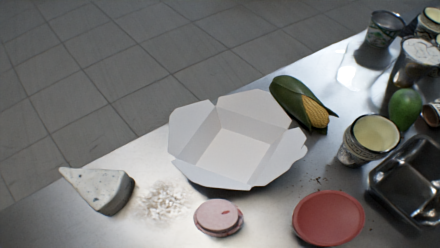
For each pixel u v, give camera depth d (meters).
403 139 0.600
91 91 1.626
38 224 0.520
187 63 1.705
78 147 1.466
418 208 0.526
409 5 2.014
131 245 0.507
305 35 1.811
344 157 0.549
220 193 0.554
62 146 1.469
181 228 0.523
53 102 1.597
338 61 0.699
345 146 0.507
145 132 1.503
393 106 0.580
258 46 1.763
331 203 0.449
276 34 1.813
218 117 0.590
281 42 1.779
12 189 1.354
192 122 0.535
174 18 1.895
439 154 0.502
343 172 0.569
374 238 0.505
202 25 1.856
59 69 1.711
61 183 0.562
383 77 0.677
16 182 1.372
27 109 1.579
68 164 1.423
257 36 1.804
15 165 1.417
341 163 0.578
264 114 0.544
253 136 0.598
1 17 2.024
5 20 1.997
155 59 1.726
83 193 0.484
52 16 1.970
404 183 0.552
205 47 1.762
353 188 0.553
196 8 1.942
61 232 0.514
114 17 1.922
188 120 0.529
